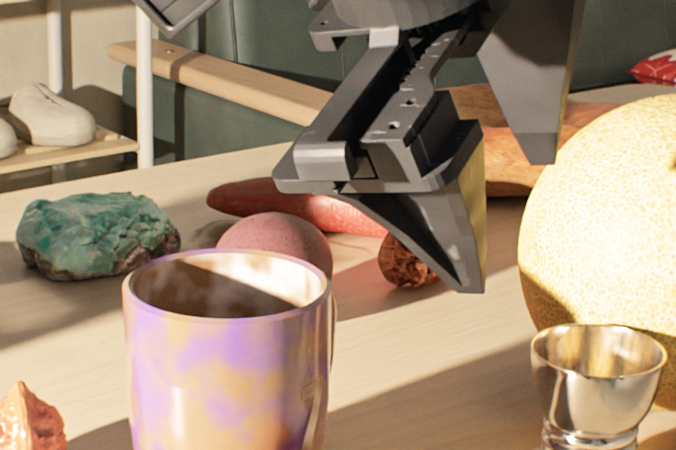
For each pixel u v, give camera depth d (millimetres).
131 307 501
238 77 1977
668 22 2693
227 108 1986
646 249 562
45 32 2156
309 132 394
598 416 524
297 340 497
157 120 2144
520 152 908
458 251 455
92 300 748
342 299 759
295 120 1832
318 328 506
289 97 1866
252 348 488
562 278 588
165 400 499
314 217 849
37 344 689
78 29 2192
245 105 1925
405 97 405
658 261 560
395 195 445
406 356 688
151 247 802
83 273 769
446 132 404
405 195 443
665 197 562
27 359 672
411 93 405
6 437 537
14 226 862
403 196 444
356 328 720
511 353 694
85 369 663
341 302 755
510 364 681
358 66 417
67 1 2165
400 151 389
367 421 619
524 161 907
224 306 560
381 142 390
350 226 846
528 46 490
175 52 2138
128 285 513
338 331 716
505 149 910
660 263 559
